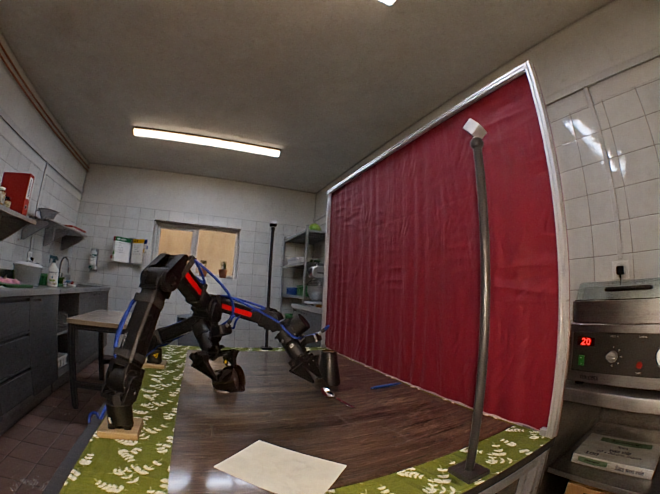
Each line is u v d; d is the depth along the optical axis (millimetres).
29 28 1045
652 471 423
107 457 400
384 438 631
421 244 1124
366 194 1554
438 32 1473
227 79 1999
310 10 1389
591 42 1042
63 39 1268
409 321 1138
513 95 756
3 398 970
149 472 397
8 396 1027
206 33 1521
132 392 532
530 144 710
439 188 1056
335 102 2306
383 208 1394
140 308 628
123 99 2103
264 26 1504
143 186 3646
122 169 3537
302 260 3770
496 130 821
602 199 1097
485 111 859
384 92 2132
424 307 1074
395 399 906
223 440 571
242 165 3652
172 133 2730
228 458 498
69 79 1687
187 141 2850
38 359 1485
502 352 741
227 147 3017
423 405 843
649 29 706
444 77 1877
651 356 510
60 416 1430
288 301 4313
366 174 1572
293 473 472
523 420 635
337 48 1695
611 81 986
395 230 1288
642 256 900
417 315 1095
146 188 3661
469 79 1854
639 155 906
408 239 1197
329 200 1968
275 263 4301
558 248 604
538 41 1350
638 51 803
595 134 1114
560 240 604
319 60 1815
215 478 423
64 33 1220
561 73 1257
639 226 919
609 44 946
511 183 767
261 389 954
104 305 3150
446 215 1011
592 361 681
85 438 439
